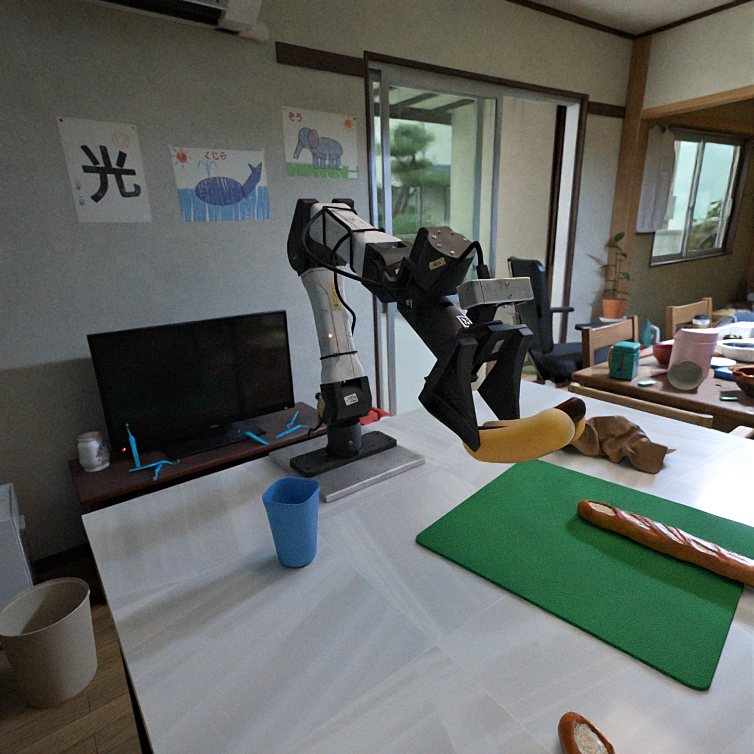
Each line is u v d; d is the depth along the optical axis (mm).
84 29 1681
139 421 1834
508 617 543
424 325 575
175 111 1883
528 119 4156
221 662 501
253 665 496
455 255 529
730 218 5086
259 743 423
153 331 1793
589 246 3670
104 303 1883
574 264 3612
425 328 574
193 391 1927
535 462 876
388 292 589
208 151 1979
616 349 1773
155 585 613
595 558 626
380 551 658
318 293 822
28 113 1642
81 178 1758
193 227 2008
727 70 3049
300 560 625
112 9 1713
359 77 2291
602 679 470
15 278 1713
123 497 1998
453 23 2530
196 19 1809
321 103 2211
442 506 757
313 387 2516
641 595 564
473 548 651
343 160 2332
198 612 567
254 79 2024
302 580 610
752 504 741
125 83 1775
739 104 4507
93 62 1712
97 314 1877
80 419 1923
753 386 1534
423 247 554
